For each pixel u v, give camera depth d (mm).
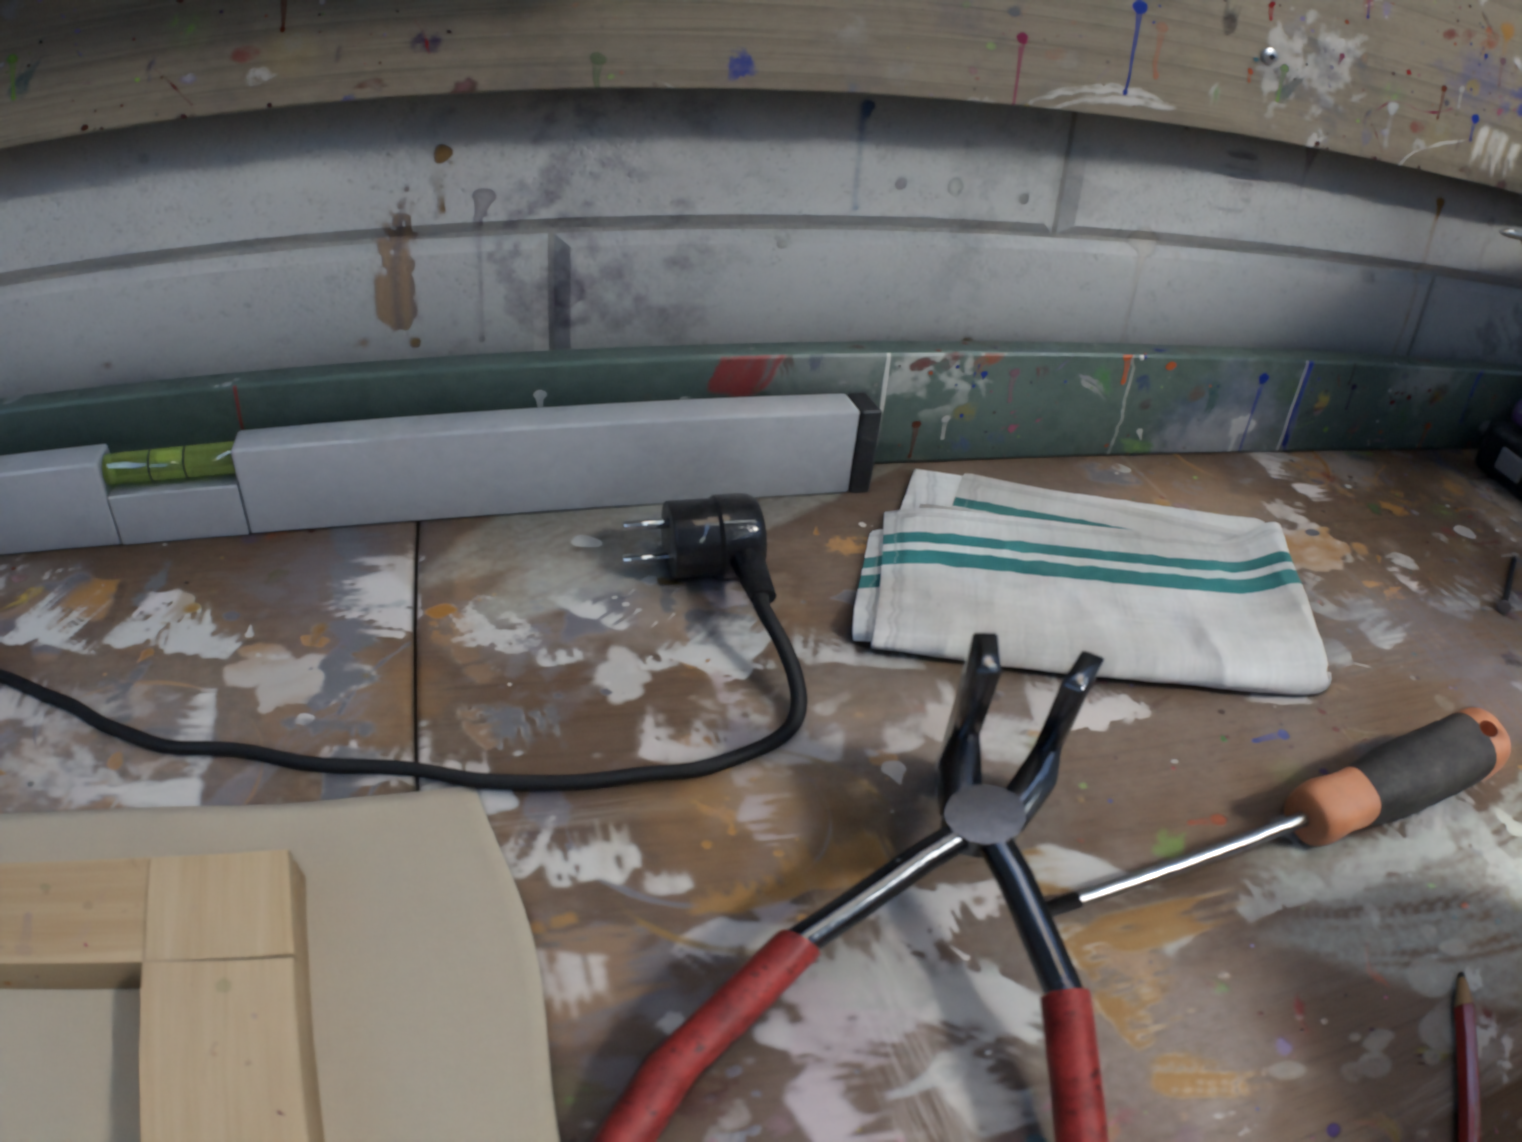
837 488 503
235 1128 199
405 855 303
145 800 312
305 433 437
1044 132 455
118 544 438
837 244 479
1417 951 275
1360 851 315
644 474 475
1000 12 379
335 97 356
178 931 249
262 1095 209
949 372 504
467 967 270
